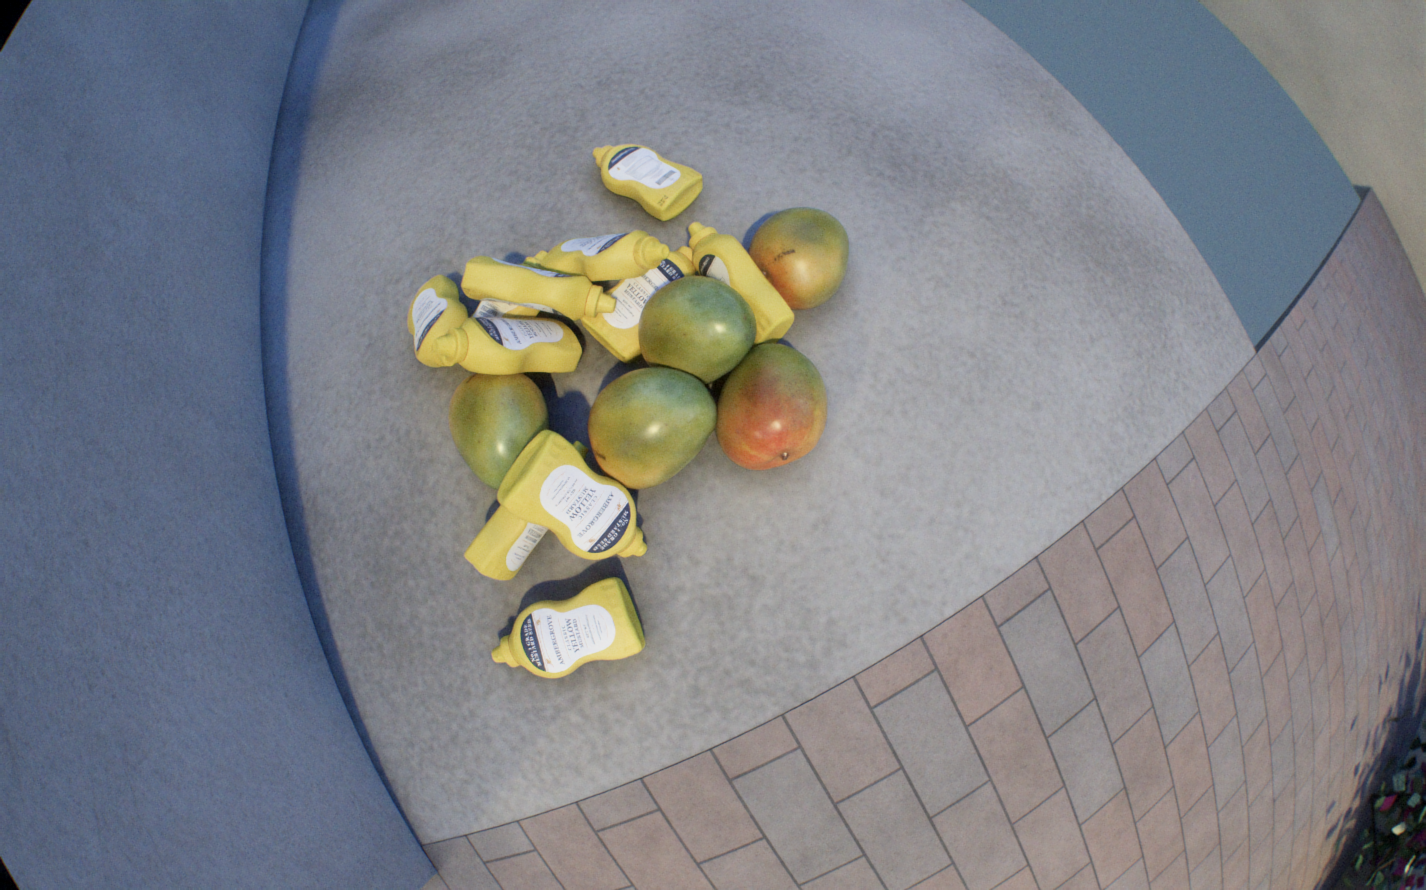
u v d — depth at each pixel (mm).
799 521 643
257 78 732
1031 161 781
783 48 834
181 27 343
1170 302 725
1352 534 623
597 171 758
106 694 184
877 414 673
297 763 420
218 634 399
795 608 621
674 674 603
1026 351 695
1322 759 503
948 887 528
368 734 570
